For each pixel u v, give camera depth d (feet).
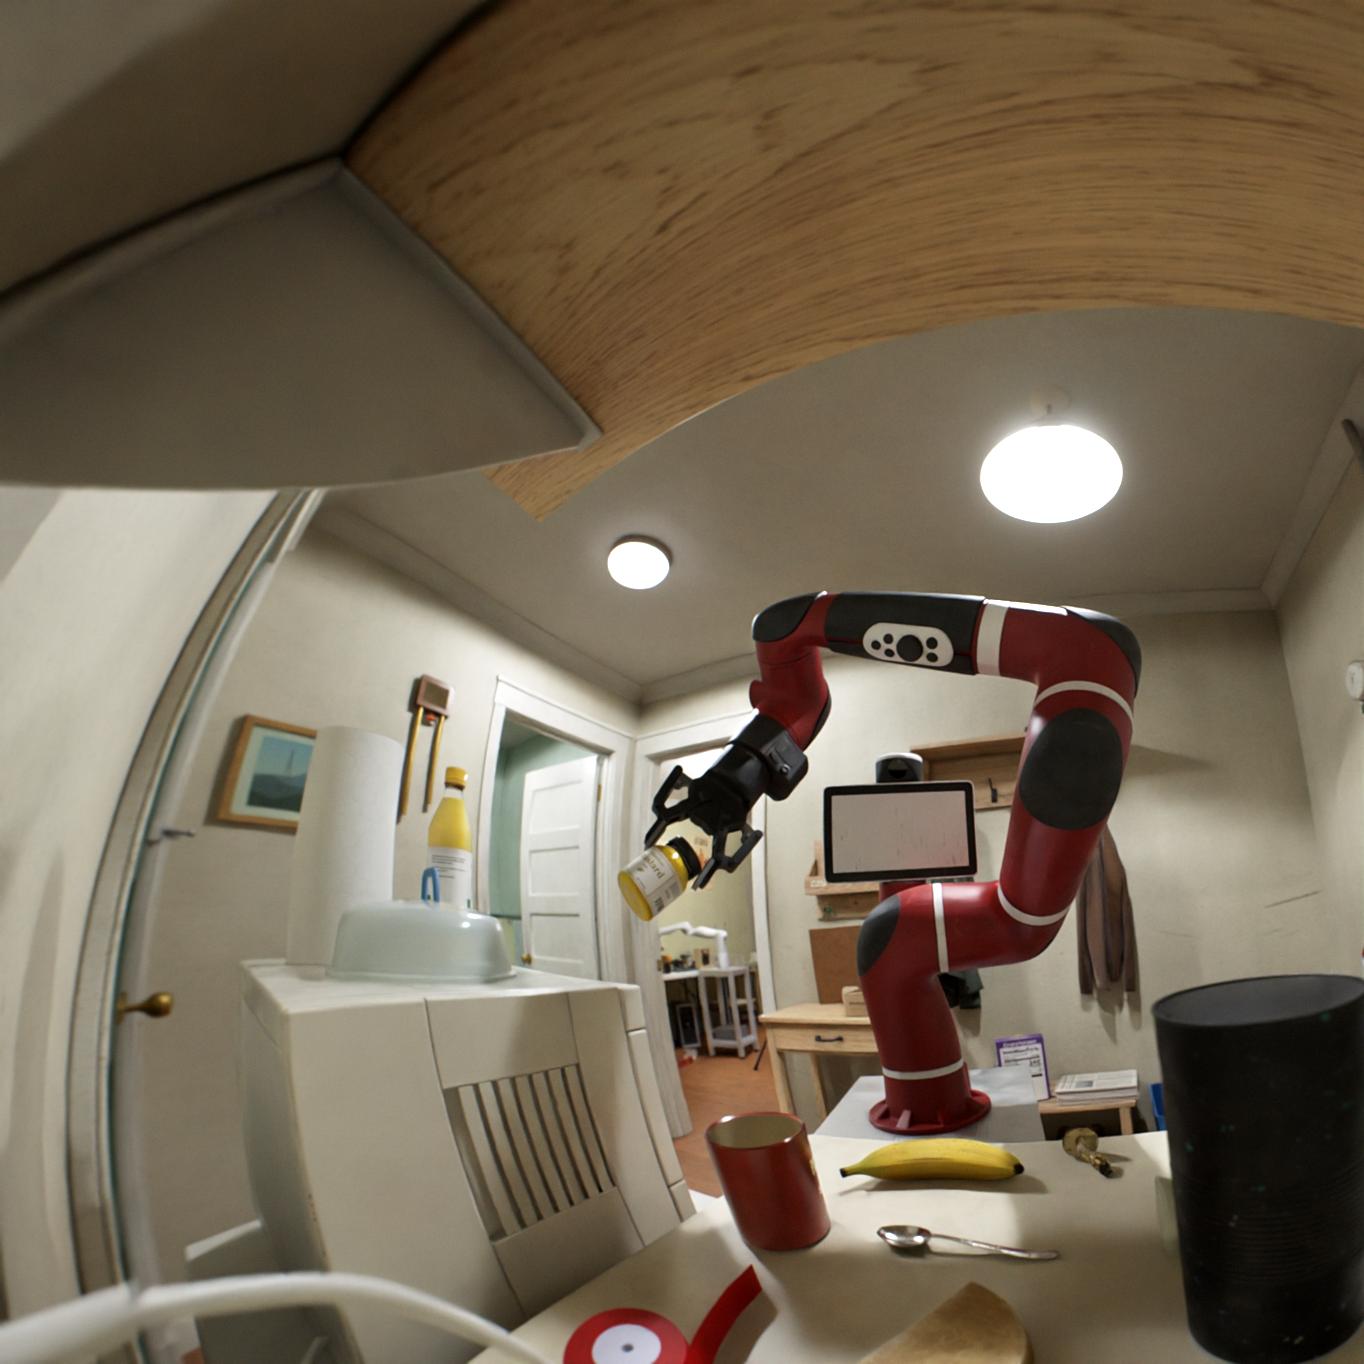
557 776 5.881
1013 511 3.980
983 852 6.864
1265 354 3.382
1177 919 6.827
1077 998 6.616
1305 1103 0.597
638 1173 0.805
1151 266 0.518
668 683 6.935
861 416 3.479
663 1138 0.976
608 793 6.170
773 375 0.557
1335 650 5.759
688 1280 0.550
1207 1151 0.628
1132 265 0.515
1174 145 0.280
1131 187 0.361
